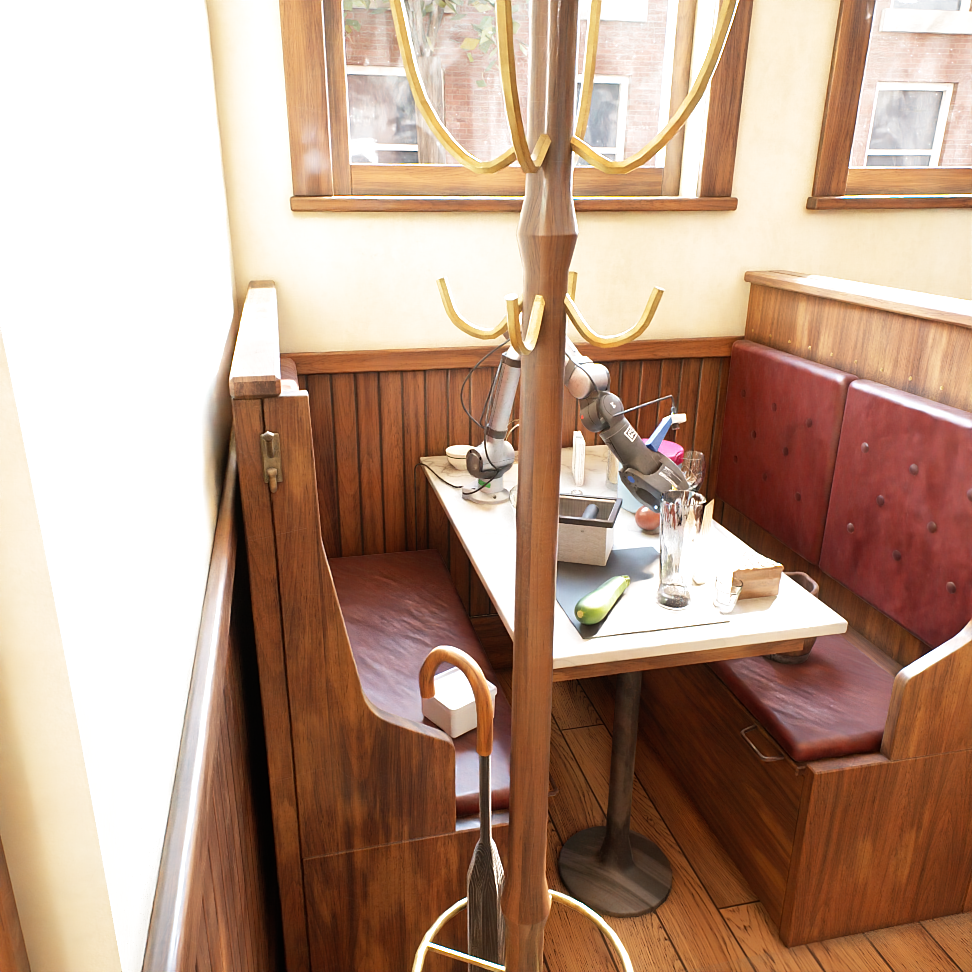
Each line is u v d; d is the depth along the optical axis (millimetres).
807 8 2226
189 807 609
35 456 358
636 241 2333
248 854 1213
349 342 2244
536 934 925
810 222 2435
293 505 1163
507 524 1912
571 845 1971
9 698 380
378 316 2238
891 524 1848
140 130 735
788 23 2228
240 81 1979
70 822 409
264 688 1251
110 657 466
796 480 2179
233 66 1965
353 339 2244
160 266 786
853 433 1948
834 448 2032
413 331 2274
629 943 1743
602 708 2509
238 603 1358
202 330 1147
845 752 1635
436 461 2340
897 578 1843
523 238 673
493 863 1013
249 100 1996
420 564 2344
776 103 2293
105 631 459
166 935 507
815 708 1717
